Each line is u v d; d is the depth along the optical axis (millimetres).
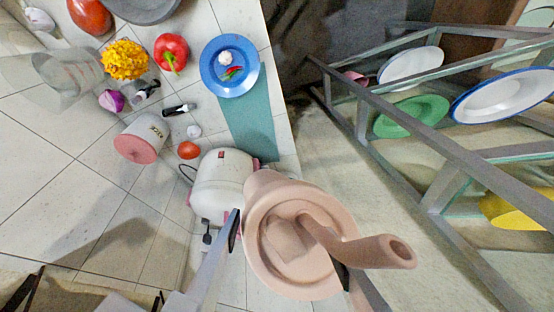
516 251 335
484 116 479
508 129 484
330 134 779
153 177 615
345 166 631
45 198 338
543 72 385
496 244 352
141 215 525
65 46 405
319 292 98
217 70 374
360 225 481
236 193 399
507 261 332
